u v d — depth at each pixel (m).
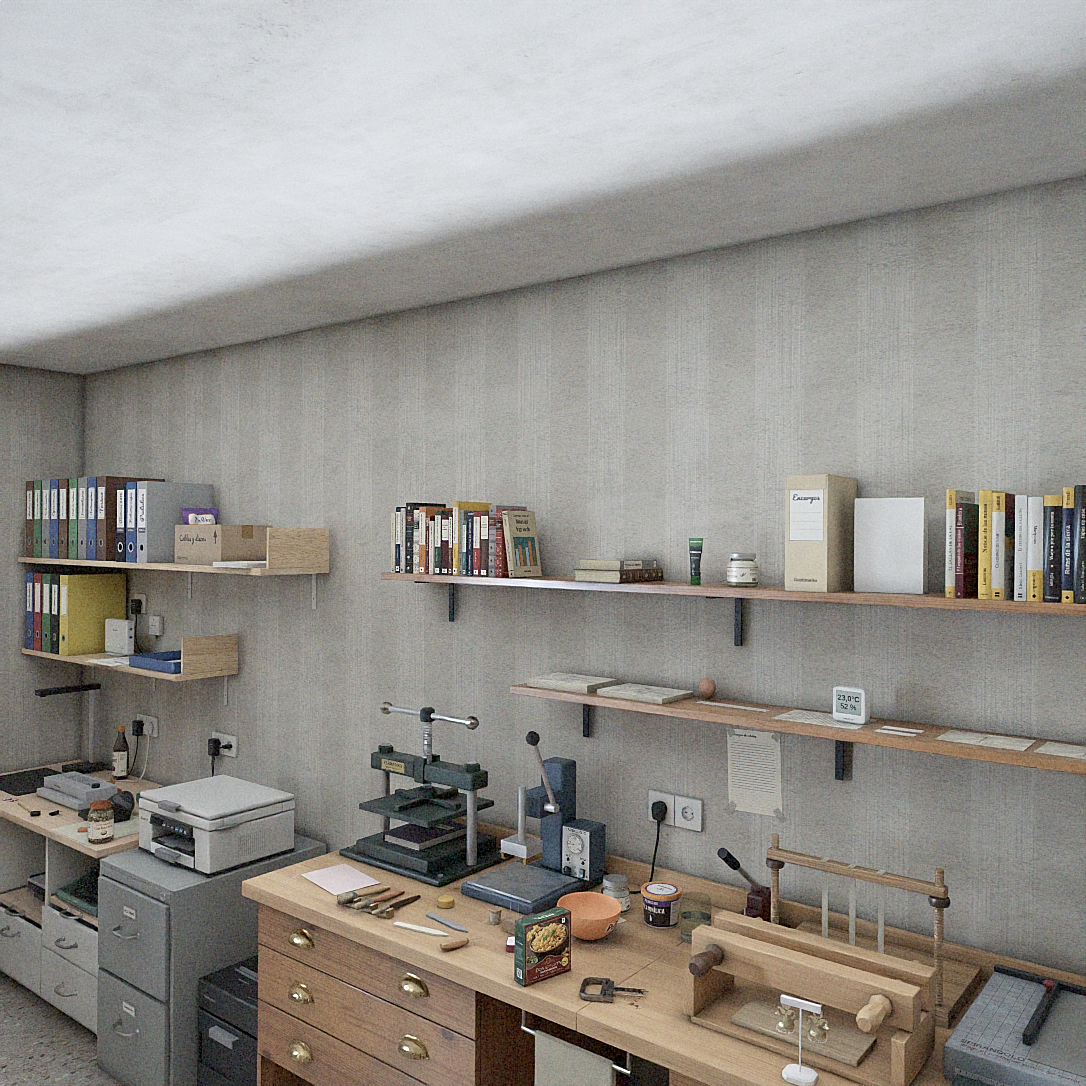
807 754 2.346
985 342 2.096
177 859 3.199
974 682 2.108
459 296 3.028
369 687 3.335
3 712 4.331
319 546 3.414
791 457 2.374
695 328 2.542
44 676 4.473
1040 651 2.027
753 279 2.439
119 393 4.399
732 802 2.469
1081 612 1.791
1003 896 2.070
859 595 2.051
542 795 2.561
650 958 2.163
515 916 2.325
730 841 2.474
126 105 1.688
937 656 2.157
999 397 2.078
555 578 2.675
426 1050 2.232
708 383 2.518
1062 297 2.003
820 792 2.325
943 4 1.348
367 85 1.606
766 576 2.414
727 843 2.479
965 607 1.918
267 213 2.254
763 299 2.422
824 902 2.033
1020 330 2.053
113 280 2.867
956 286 2.134
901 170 1.959
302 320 3.388
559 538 2.821
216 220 2.308
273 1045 2.597
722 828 2.488
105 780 4.175
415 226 2.341
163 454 4.164
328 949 2.456
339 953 2.429
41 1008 3.663
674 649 2.579
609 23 1.405
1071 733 1.990
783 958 1.800
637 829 2.650
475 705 3.026
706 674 2.519
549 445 2.845
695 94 1.629
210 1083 2.961
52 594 4.202
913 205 2.165
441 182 2.047
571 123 1.748
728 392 2.481
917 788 2.183
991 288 2.089
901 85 1.591
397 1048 2.296
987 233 2.094
